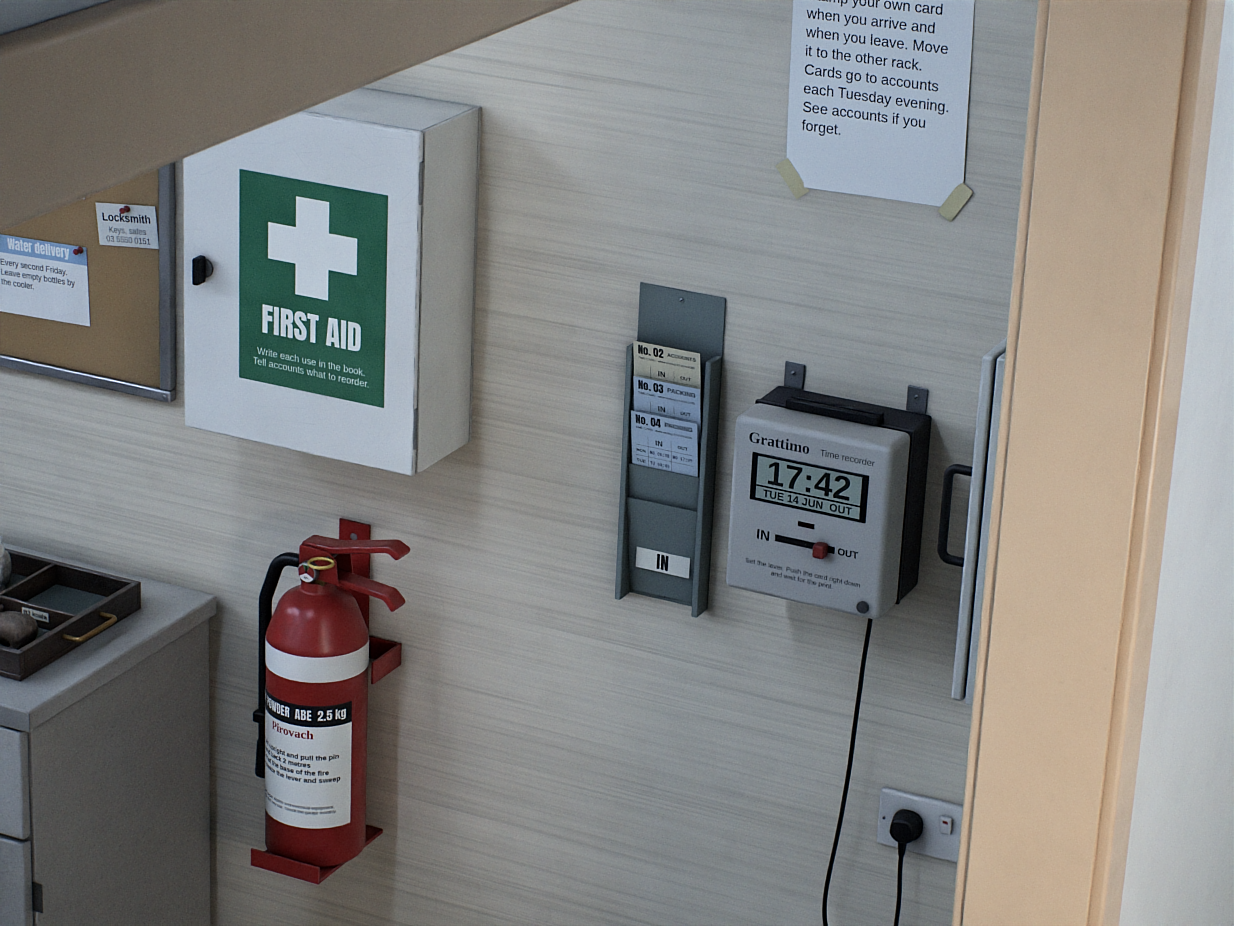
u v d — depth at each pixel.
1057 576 2.523
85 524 4.125
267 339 3.722
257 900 4.194
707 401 3.618
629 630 3.800
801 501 3.495
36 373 4.061
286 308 3.697
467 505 3.848
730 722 3.777
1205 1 2.332
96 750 3.867
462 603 3.897
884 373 3.543
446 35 1.253
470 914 4.042
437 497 3.864
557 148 3.639
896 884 3.744
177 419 4.005
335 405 3.709
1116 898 2.639
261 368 3.739
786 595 3.543
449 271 3.675
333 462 3.917
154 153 1.077
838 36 3.439
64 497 4.127
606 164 3.617
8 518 4.181
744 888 3.842
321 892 4.141
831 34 3.443
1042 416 2.486
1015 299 2.472
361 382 3.682
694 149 3.562
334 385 3.700
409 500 3.884
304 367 3.711
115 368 4.008
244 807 4.154
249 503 3.995
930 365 3.515
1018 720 2.579
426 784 4.009
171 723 4.020
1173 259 2.404
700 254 3.600
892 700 3.669
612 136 3.603
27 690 3.750
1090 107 2.389
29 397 4.101
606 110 3.596
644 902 3.915
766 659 3.727
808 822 3.772
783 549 3.526
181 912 4.138
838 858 3.769
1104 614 2.515
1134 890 2.769
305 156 3.620
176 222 3.911
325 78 1.173
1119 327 2.434
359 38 1.190
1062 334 2.457
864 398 3.564
